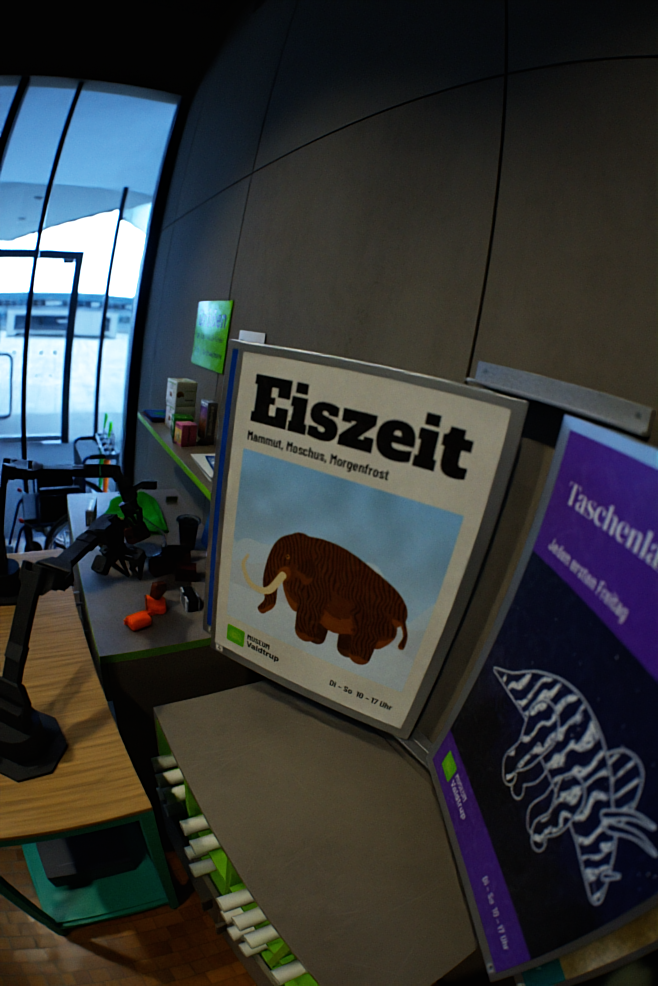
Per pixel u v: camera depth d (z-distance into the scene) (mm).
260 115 1405
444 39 629
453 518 702
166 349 2415
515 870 394
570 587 494
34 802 568
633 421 484
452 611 736
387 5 734
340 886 574
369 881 587
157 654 1149
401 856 648
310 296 1167
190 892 1017
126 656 1092
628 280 480
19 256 4178
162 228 2646
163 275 2535
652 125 358
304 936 459
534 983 242
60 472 1165
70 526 1753
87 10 1488
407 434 708
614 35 320
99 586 1346
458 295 758
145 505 1959
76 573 1621
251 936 525
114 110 2433
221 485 965
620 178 442
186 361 2091
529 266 622
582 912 244
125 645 1114
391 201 873
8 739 619
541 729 473
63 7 1364
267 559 895
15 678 668
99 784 670
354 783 835
